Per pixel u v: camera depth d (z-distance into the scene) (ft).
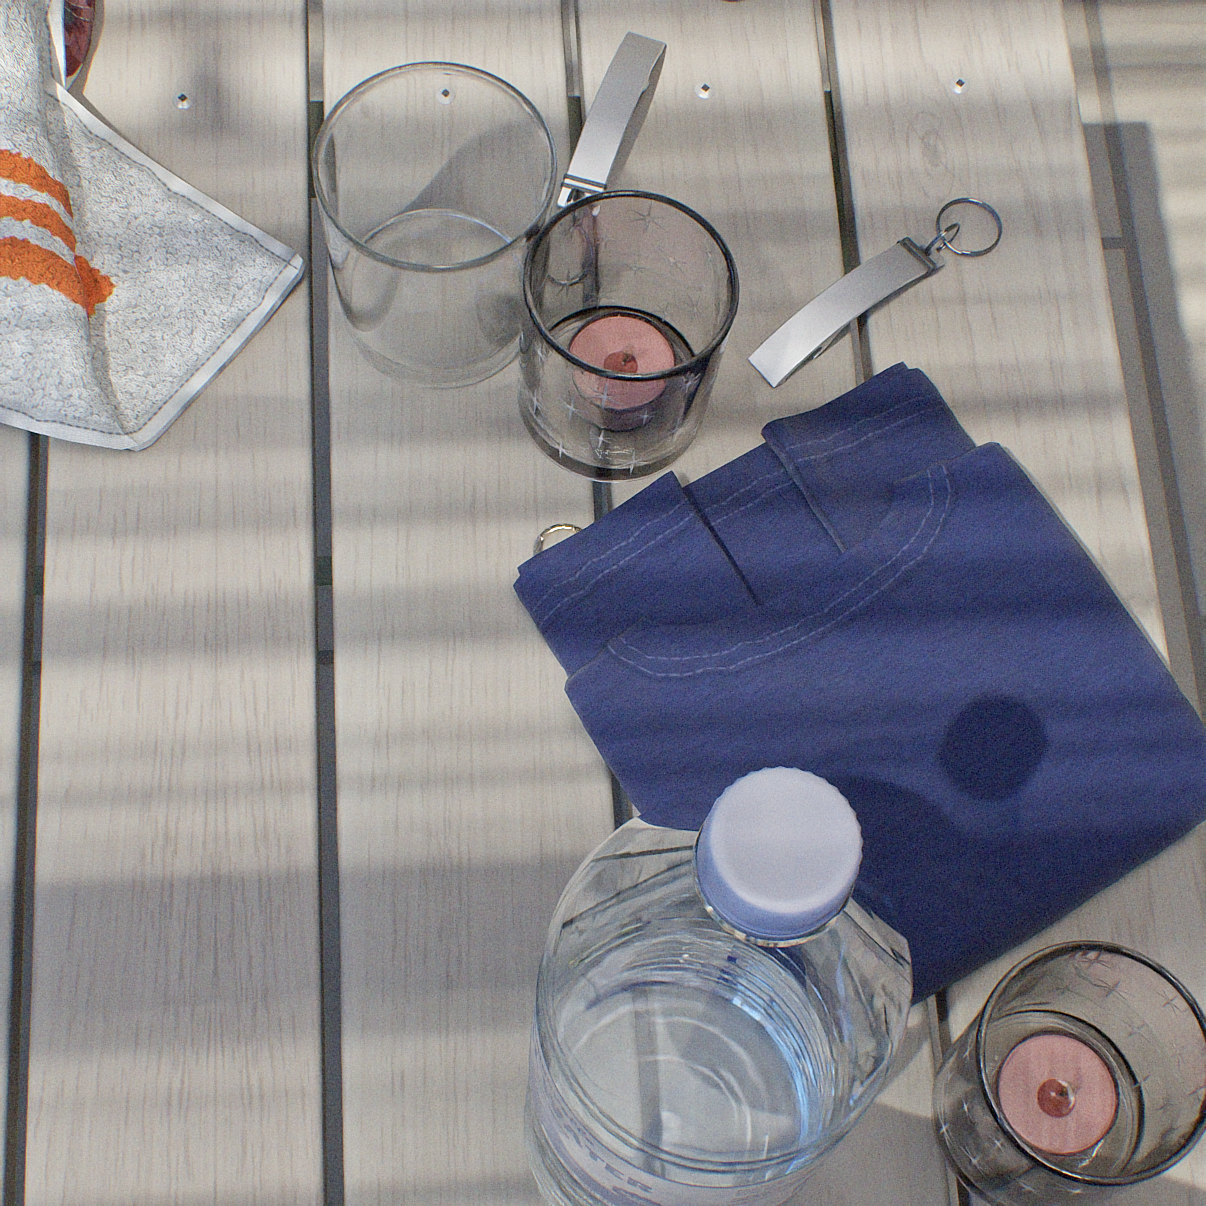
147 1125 2.430
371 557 2.687
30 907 4.980
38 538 5.303
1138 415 5.583
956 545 2.674
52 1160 2.411
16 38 2.786
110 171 2.828
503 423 2.761
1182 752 2.574
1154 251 5.756
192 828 2.553
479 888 2.546
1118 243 5.768
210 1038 2.468
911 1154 2.463
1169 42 5.996
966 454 2.702
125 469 2.711
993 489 2.678
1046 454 2.786
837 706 2.591
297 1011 2.484
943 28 3.011
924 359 2.825
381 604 2.665
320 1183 2.420
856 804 2.541
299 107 2.912
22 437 2.720
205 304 2.783
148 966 2.493
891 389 2.767
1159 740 2.578
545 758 2.606
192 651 2.631
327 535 5.345
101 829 2.547
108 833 2.546
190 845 2.546
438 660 2.643
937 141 2.945
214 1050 2.463
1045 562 2.649
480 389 2.776
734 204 2.893
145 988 2.484
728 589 2.660
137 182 2.832
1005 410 2.805
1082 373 2.830
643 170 2.905
